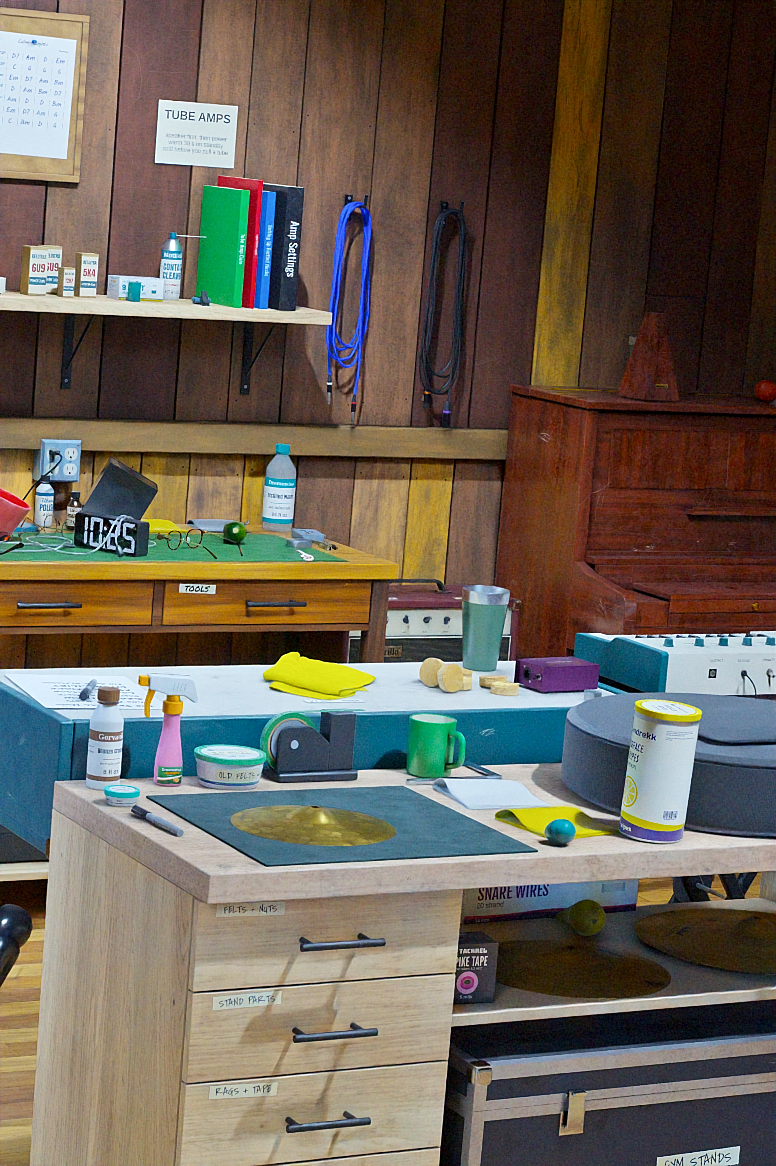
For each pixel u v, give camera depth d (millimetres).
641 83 7733
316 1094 4354
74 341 7098
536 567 7531
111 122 7047
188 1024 4239
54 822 4676
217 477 7342
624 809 4598
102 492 6896
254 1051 4291
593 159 7703
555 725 5155
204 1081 4260
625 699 5070
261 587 6746
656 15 7719
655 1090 4663
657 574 7429
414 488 7615
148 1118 4358
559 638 7434
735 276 7977
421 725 4900
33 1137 4757
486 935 4587
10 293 6878
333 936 4321
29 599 6478
